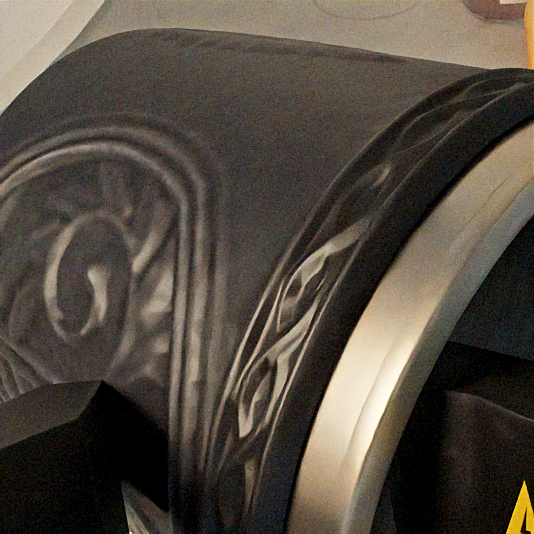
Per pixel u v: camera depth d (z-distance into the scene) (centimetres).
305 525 10.7
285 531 11.0
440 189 10.9
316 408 10.6
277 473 10.7
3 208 15.8
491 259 10.5
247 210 12.0
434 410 10.8
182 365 11.9
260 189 12.1
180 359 12.0
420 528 11.4
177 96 14.5
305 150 12.2
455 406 10.5
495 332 18.7
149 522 13.5
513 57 49.1
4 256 15.5
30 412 11.8
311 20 54.0
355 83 13.2
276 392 10.7
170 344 12.2
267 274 11.3
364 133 11.9
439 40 51.0
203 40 16.3
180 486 12.0
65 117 15.7
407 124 11.7
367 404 10.3
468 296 10.4
